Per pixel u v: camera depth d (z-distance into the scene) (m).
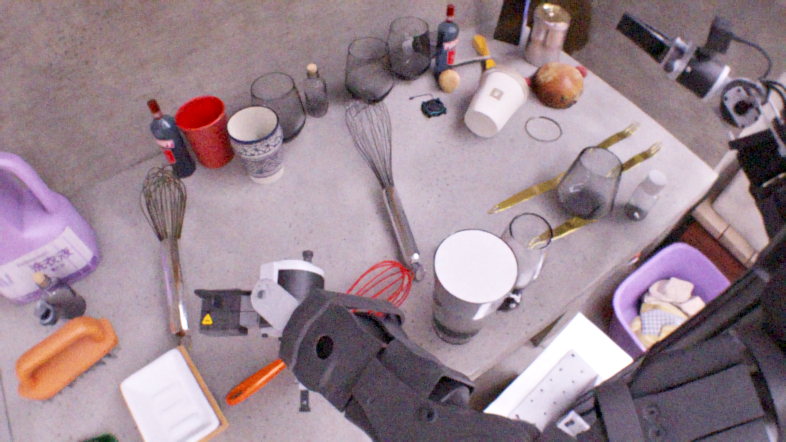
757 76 0.881
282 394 0.538
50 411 0.511
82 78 0.603
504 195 0.714
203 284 0.627
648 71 1.158
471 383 0.308
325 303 0.325
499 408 0.825
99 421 0.509
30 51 0.528
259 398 0.535
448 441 0.239
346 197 0.715
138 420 0.468
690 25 0.979
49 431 0.495
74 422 0.505
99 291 0.619
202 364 0.559
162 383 0.520
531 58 0.904
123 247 0.664
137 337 0.579
